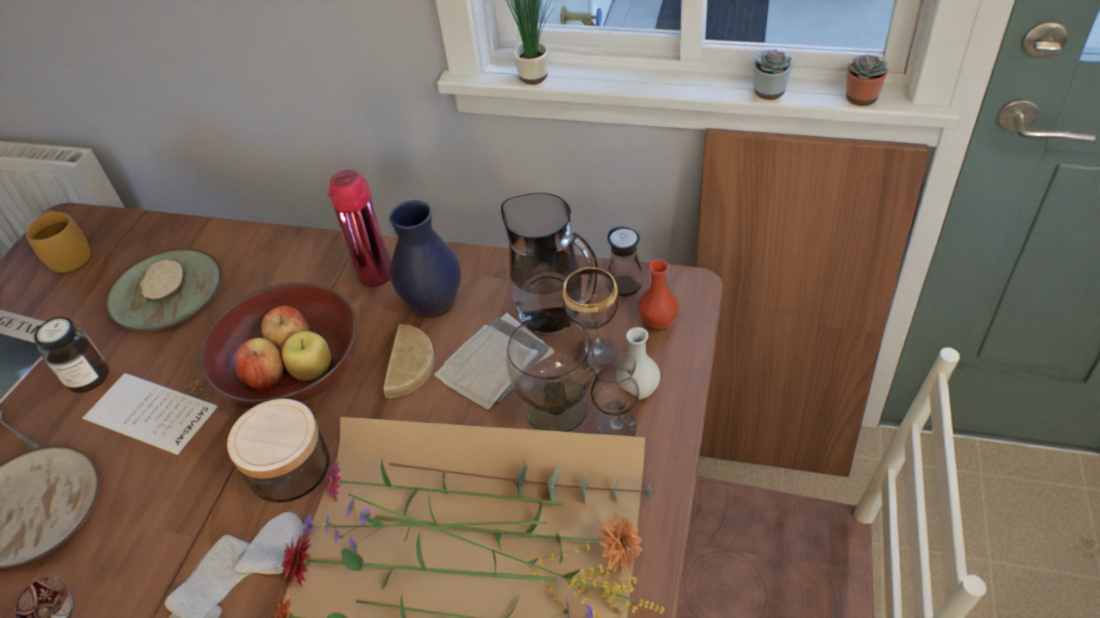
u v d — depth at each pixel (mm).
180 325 1586
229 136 1990
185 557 1275
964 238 1758
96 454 1406
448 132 1842
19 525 1316
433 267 1463
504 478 1294
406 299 1499
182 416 1444
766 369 1976
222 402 1459
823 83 1607
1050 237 1718
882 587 1943
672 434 1355
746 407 2061
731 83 1627
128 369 1523
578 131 1767
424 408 1422
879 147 1597
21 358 1552
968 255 1787
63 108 2040
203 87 1899
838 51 1584
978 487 2091
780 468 2163
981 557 1973
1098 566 1941
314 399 1450
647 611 1169
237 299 1621
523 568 1221
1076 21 1401
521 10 1589
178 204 2201
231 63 1834
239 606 1214
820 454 2100
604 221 1931
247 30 1763
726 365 1995
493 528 1266
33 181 2096
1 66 1985
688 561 1534
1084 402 2023
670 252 1955
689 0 1566
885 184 1638
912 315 1935
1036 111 1520
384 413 1421
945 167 1623
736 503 1603
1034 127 1550
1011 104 1521
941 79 1499
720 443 2153
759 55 1569
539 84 1669
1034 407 2071
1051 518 2025
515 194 1929
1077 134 1479
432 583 1216
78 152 2069
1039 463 2123
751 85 1618
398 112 1832
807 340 1901
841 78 1607
